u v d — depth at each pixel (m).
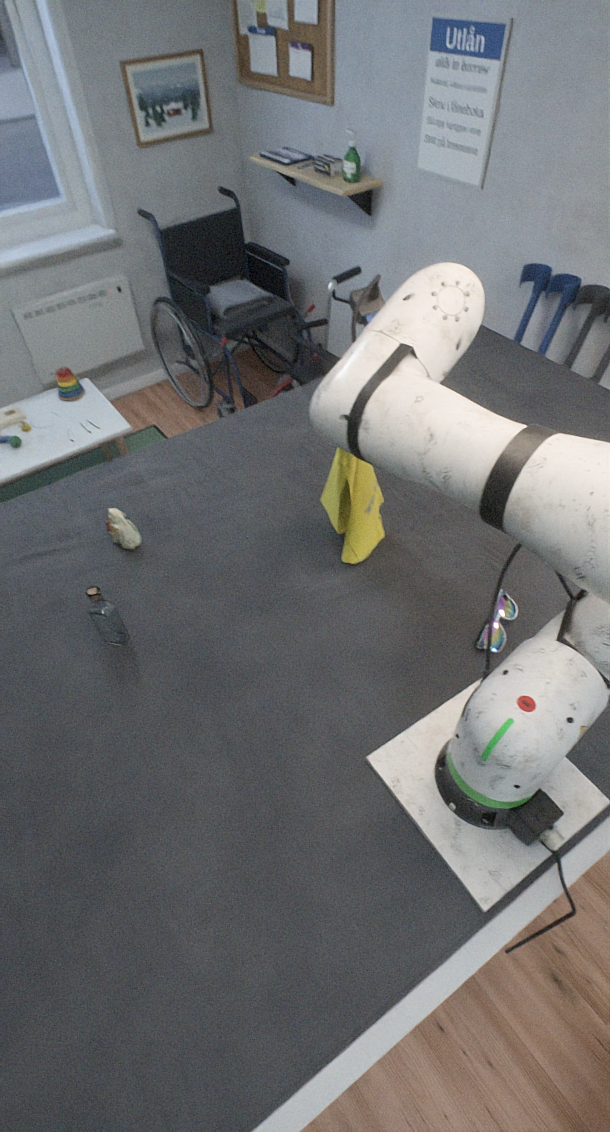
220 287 2.898
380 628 1.112
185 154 2.797
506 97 1.740
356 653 1.077
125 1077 0.695
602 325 1.826
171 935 0.790
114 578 1.225
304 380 2.304
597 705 0.743
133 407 3.294
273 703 1.016
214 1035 0.717
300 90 2.395
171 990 0.749
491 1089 1.343
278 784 0.921
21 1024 0.732
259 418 1.592
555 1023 1.416
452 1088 1.347
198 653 1.091
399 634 1.101
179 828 0.883
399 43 1.945
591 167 1.638
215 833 0.876
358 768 0.933
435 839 0.847
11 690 1.055
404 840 0.858
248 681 1.047
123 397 3.368
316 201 2.654
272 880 0.830
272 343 3.589
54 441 2.310
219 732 0.984
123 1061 0.705
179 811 0.899
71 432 2.346
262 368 3.518
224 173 2.957
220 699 1.025
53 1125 0.669
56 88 2.459
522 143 1.765
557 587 1.160
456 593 1.160
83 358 3.050
